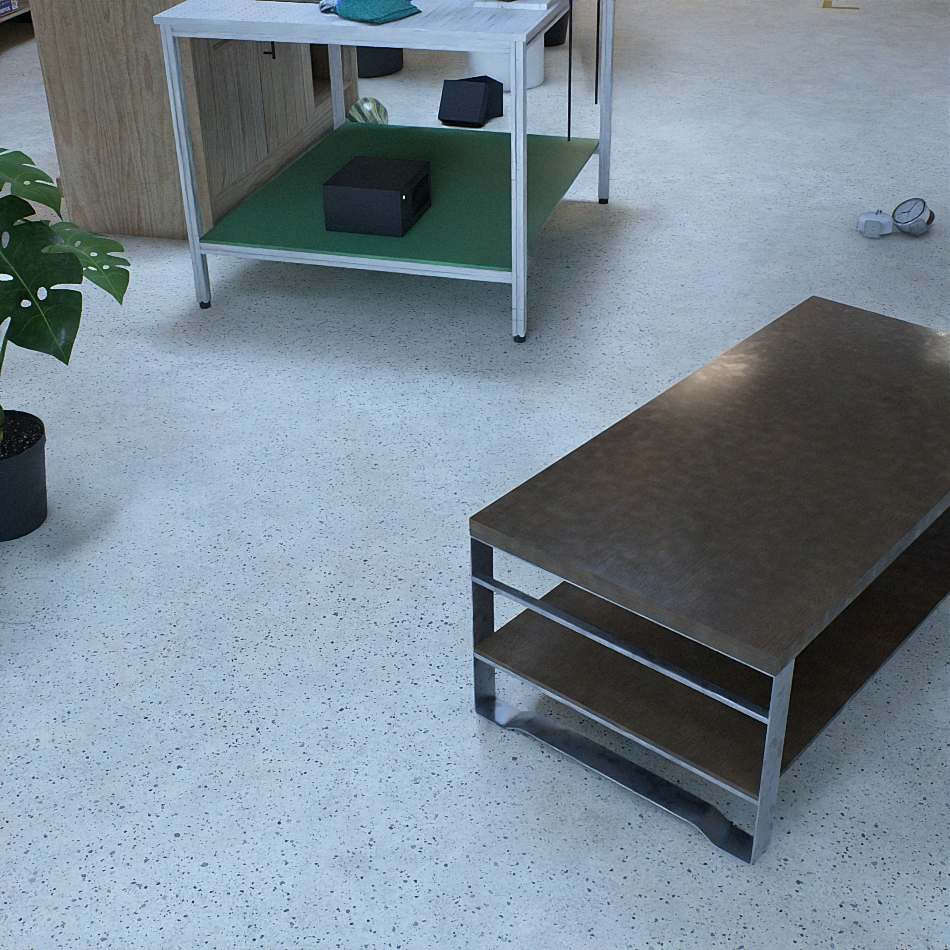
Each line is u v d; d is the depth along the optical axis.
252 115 4.817
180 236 4.675
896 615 2.527
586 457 2.492
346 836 2.299
